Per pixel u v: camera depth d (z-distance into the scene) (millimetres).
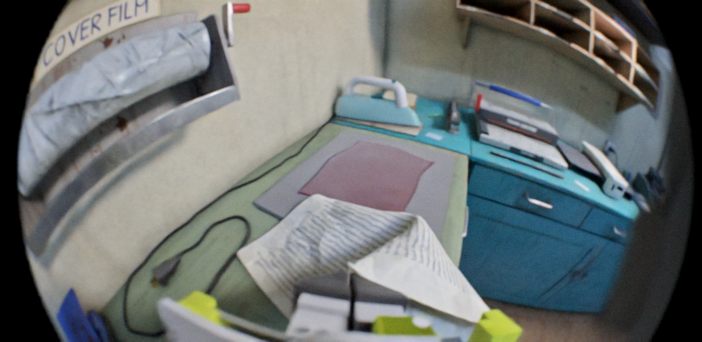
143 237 221
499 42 683
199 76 243
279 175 438
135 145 122
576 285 523
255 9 298
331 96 671
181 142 273
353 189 392
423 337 56
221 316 69
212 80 233
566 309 604
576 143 688
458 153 537
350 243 258
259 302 216
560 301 612
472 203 617
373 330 66
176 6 159
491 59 750
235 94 223
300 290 86
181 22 182
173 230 281
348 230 269
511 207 554
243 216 329
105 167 92
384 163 467
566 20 313
